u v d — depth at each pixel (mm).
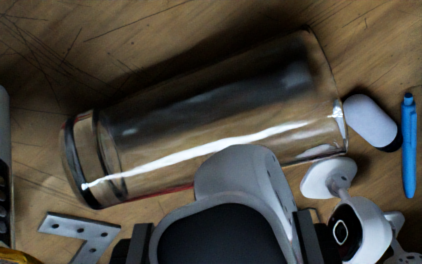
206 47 370
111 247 467
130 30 345
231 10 358
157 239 193
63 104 363
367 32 405
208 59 377
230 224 189
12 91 346
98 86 363
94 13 330
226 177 231
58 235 438
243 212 187
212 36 366
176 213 191
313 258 185
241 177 231
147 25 346
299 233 198
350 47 409
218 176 232
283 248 188
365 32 405
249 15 365
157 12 343
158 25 349
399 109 470
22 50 331
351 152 486
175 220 191
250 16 366
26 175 391
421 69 448
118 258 196
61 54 340
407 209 572
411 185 526
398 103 465
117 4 331
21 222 417
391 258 532
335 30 395
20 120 361
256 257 190
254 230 188
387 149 457
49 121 368
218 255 191
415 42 427
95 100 369
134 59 359
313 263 183
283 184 257
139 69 365
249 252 190
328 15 385
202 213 189
